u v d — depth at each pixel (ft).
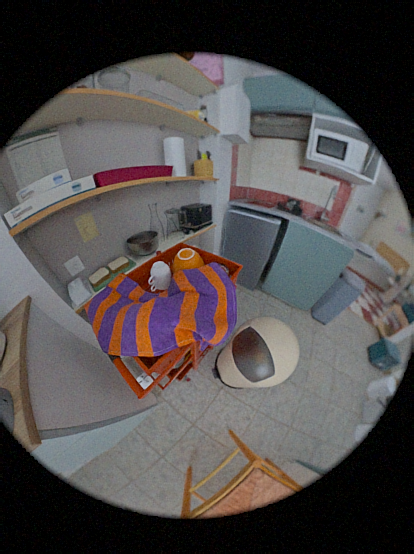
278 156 2.497
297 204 2.954
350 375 1.571
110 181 1.031
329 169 1.462
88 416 0.525
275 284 3.791
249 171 3.446
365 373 1.315
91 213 1.410
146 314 0.779
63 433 0.240
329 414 1.149
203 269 1.457
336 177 1.622
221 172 2.411
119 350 0.815
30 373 0.348
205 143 1.934
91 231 1.543
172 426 1.762
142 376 1.091
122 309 1.033
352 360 1.844
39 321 0.780
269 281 3.904
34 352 0.499
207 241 3.970
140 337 0.761
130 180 1.209
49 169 0.623
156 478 0.805
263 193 3.790
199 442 1.484
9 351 0.307
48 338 0.784
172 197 2.452
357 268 4.158
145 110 0.730
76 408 0.496
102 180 0.957
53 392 0.425
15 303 0.619
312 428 1.104
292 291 3.434
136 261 2.077
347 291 2.037
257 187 3.783
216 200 2.872
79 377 0.842
